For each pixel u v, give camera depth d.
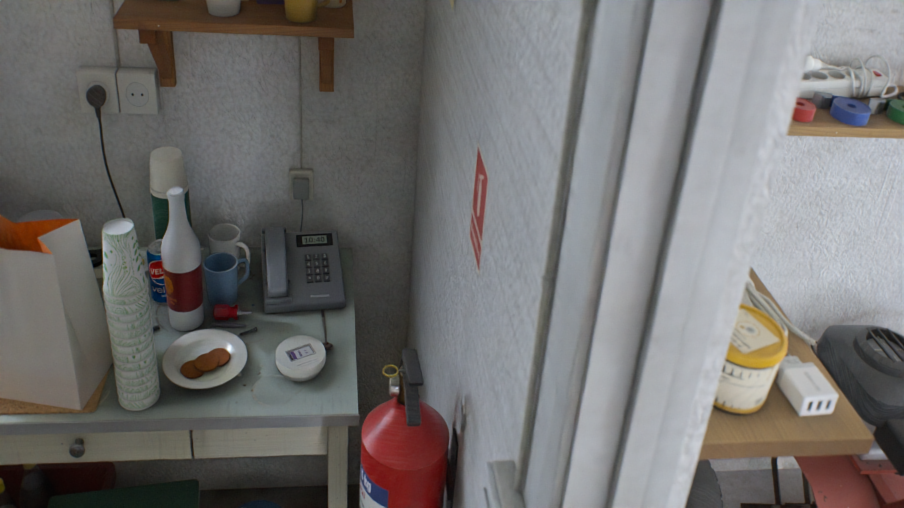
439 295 1.589
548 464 0.750
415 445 1.294
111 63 1.814
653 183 0.602
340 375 1.699
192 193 1.980
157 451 1.638
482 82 1.145
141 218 1.994
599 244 0.628
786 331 1.038
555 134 0.773
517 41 0.931
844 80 1.937
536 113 0.844
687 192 0.595
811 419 0.949
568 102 0.696
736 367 0.910
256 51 1.841
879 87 1.966
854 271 2.338
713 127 0.573
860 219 2.257
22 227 1.496
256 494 2.420
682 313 0.646
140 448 1.629
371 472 1.318
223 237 1.972
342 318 1.851
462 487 1.308
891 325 2.450
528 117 0.878
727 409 0.940
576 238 0.661
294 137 1.946
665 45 0.554
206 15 1.632
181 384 1.611
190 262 1.696
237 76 1.862
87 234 1.996
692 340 0.675
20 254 1.410
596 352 0.669
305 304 1.853
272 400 1.624
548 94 0.798
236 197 1.999
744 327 0.945
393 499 1.315
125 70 1.801
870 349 2.107
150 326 1.528
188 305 1.739
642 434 0.701
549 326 0.792
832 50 2.012
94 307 1.593
